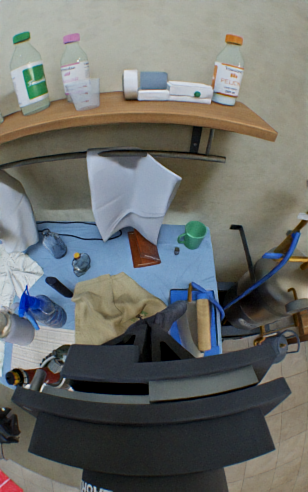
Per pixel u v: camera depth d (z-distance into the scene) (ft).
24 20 0.348
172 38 0.711
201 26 0.608
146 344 0.319
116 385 0.196
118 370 0.188
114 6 0.462
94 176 1.147
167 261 2.072
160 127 1.346
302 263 1.641
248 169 1.635
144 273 1.980
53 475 0.774
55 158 1.053
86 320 1.654
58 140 1.395
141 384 0.198
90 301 1.667
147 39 0.721
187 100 0.849
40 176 1.736
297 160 1.436
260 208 2.088
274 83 0.878
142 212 1.491
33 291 1.774
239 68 0.679
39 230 2.222
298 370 3.352
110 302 1.697
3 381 1.154
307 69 0.668
